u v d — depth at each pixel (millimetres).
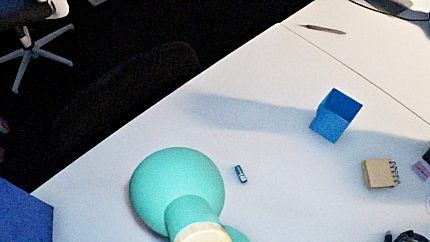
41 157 1577
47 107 1750
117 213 701
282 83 888
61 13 1579
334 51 956
